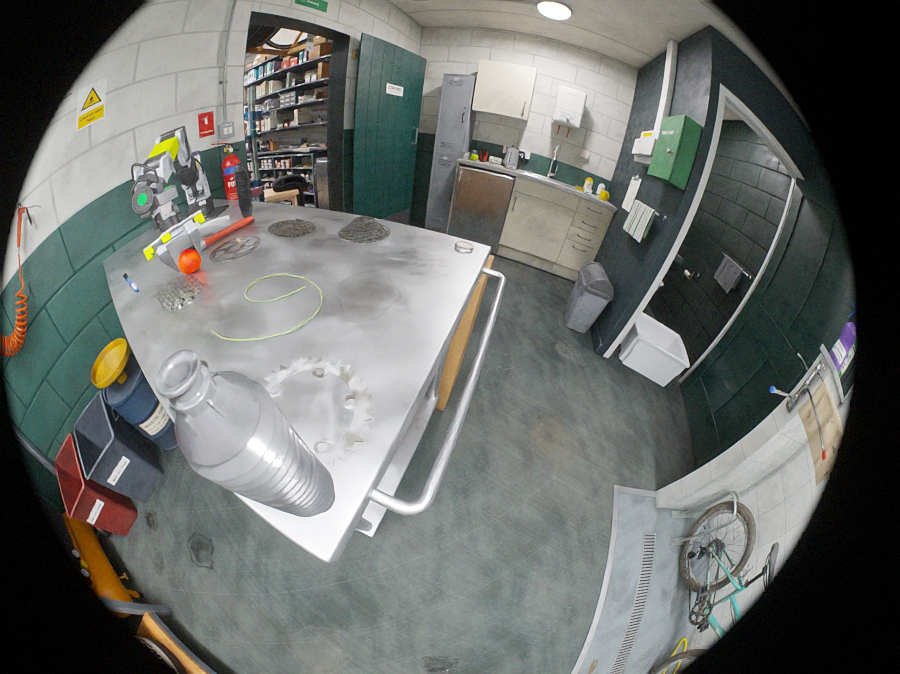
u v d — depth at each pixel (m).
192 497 0.616
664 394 1.347
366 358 0.299
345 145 1.655
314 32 0.836
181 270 0.368
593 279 1.499
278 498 0.088
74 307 0.304
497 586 0.592
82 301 0.346
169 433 0.701
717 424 0.844
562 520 0.791
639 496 0.821
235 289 0.369
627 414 1.220
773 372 0.466
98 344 0.456
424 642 0.404
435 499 0.865
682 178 0.741
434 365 0.306
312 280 0.408
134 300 0.306
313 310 0.352
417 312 0.374
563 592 0.535
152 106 0.326
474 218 2.350
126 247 0.498
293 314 0.340
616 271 1.583
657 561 0.516
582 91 1.491
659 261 1.057
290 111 2.179
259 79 1.729
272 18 0.501
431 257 0.512
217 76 0.519
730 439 0.674
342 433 0.225
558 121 1.660
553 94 1.640
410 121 2.000
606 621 0.360
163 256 0.330
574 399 1.295
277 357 0.280
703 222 1.405
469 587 0.593
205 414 0.056
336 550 0.145
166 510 0.507
